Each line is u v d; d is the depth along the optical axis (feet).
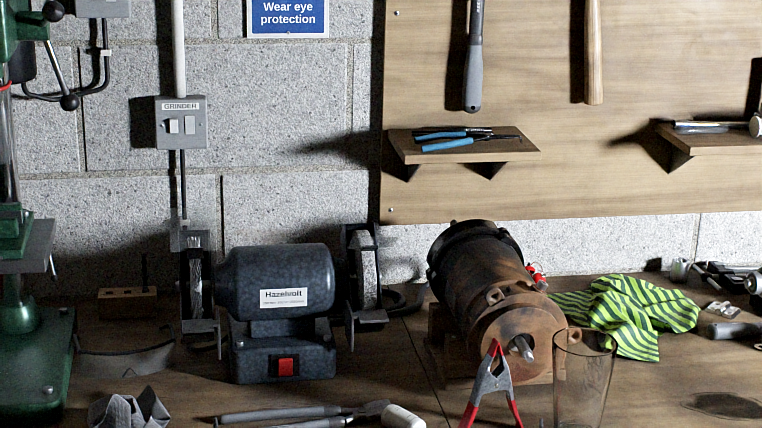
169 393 5.449
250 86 6.172
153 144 6.190
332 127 6.341
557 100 6.463
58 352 5.568
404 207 6.526
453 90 6.327
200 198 6.351
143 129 6.150
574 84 6.447
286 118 6.274
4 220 5.066
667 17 6.405
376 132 6.402
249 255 5.497
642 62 6.475
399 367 5.762
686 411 5.430
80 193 6.212
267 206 6.437
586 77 6.344
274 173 6.380
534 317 5.195
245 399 5.417
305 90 6.236
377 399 5.453
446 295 5.743
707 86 6.604
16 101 5.974
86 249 6.334
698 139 6.318
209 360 5.774
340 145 6.387
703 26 6.465
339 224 6.560
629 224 6.911
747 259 7.152
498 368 5.096
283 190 6.421
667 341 6.126
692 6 6.409
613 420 5.332
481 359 5.250
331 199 6.496
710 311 6.477
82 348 5.857
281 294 5.460
